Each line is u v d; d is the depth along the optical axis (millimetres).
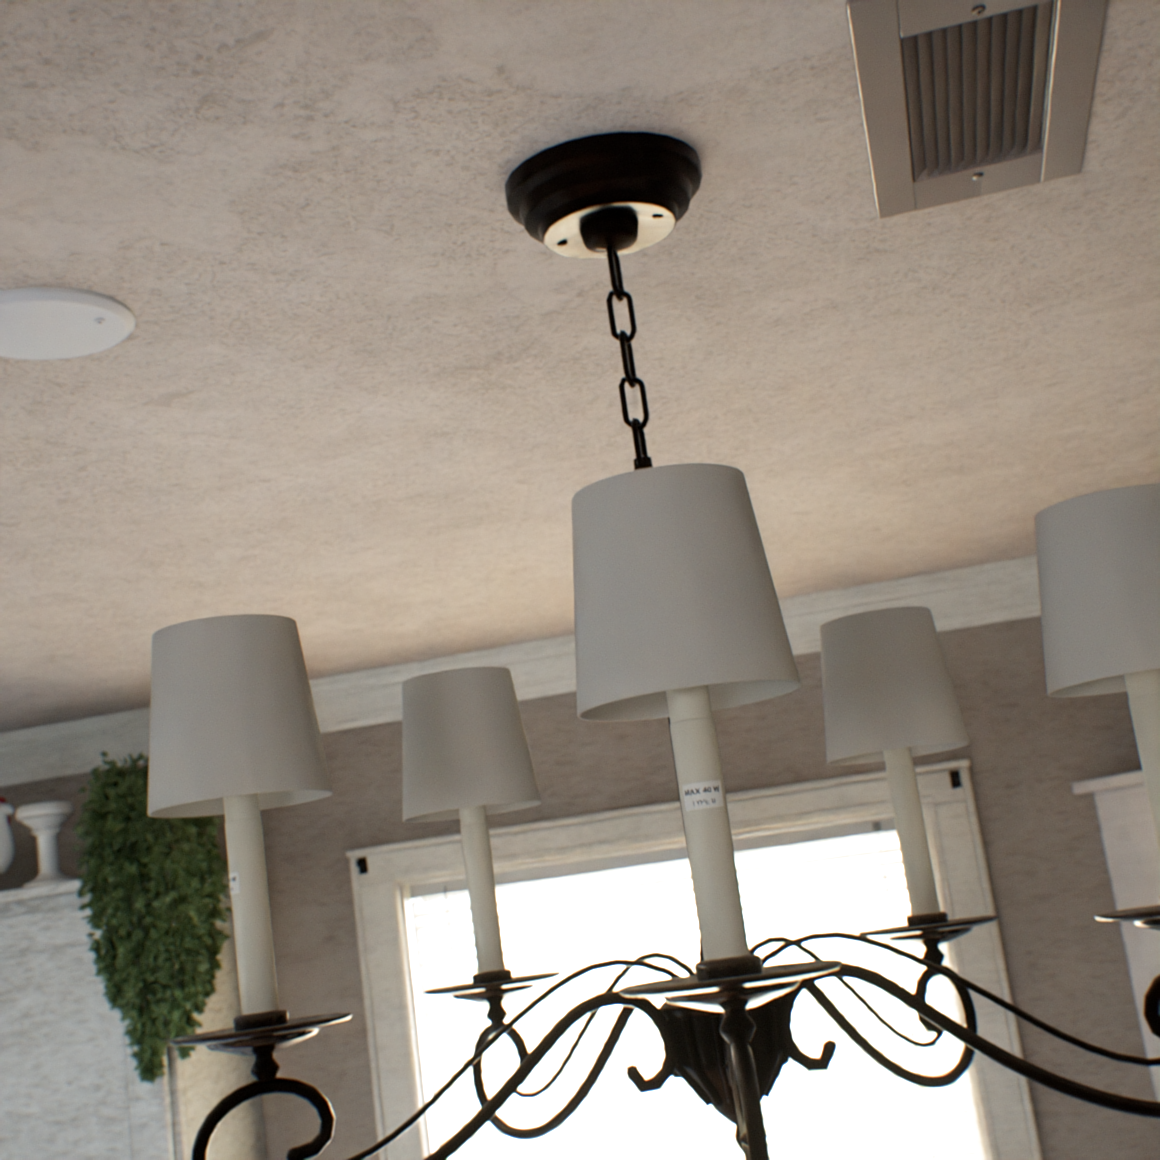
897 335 1556
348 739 3011
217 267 1206
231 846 985
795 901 2807
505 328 1400
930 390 1744
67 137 1000
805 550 2455
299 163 1068
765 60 1020
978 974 2696
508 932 2911
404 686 1299
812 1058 1019
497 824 2926
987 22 1017
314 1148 963
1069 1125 2649
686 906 2852
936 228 1316
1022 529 2517
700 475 784
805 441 1871
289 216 1140
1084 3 999
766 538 2339
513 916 2909
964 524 2425
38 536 1837
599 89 1026
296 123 1017
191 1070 2711
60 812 2817
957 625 2798
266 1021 960
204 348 1356
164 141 1019
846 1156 2732
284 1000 2963
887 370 1656
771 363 1585
